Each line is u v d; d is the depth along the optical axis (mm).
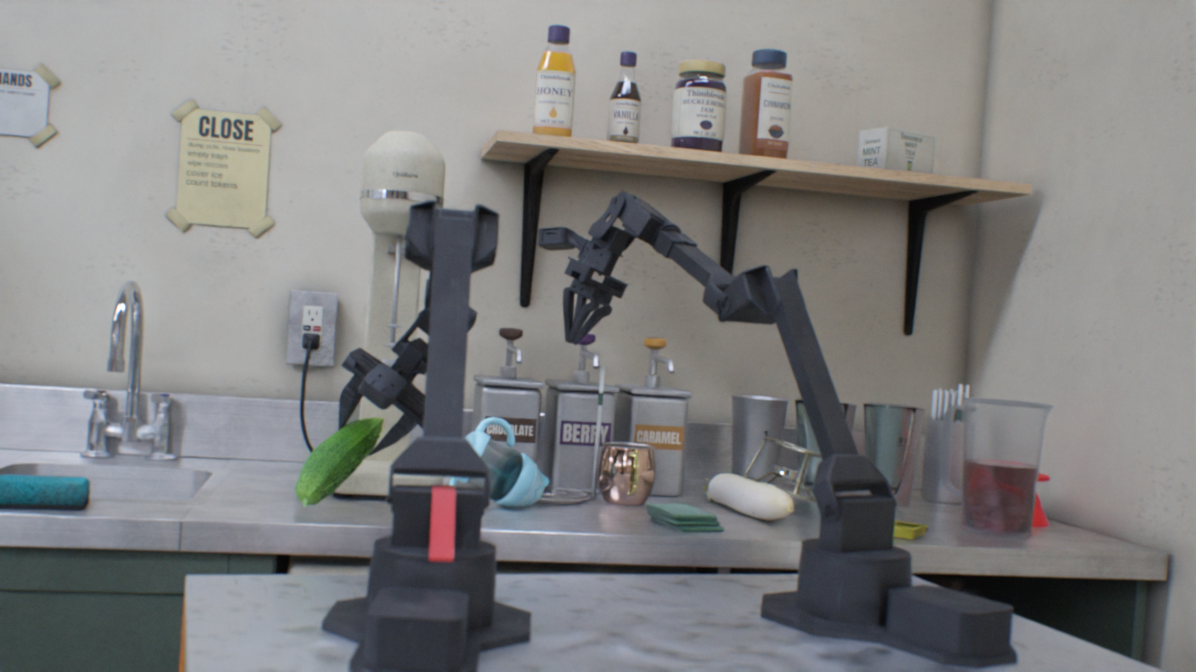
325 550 1515
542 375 2221
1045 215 2146
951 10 2358
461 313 1244
